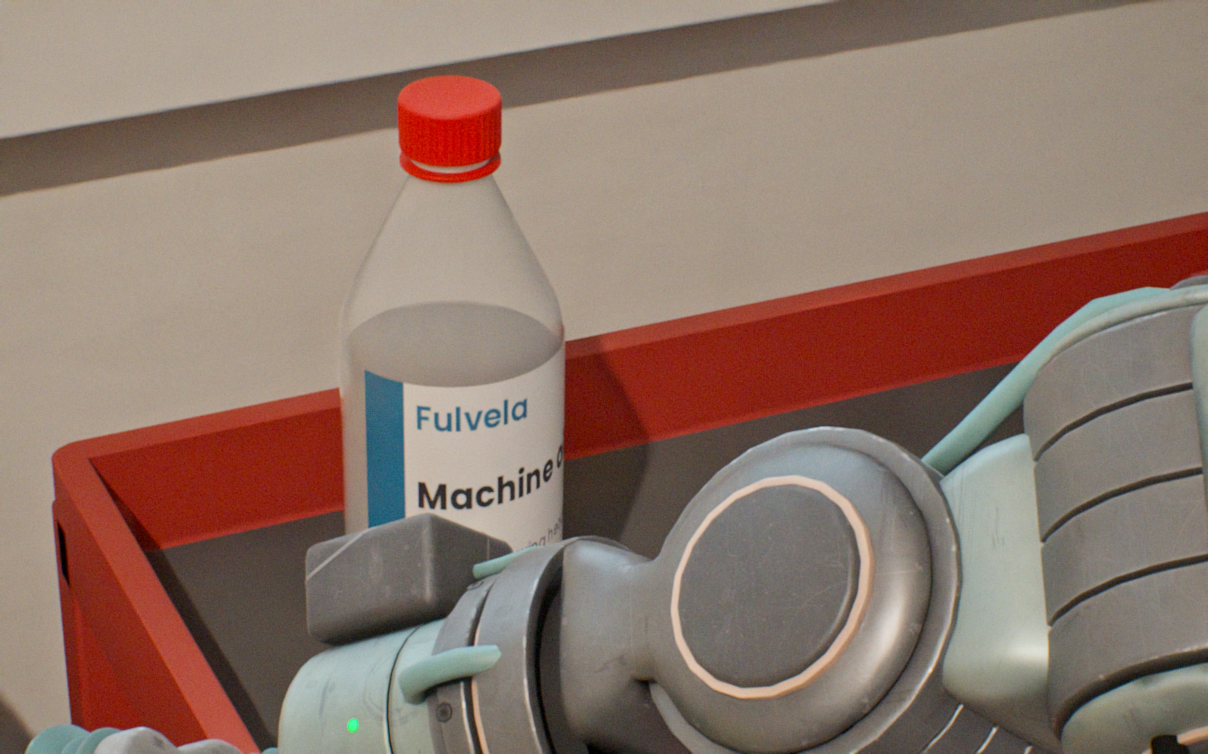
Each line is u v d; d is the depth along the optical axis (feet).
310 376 3.912
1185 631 1.622
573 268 4.012
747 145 4.040
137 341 3.775
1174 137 4.362
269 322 3.846
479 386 2.835
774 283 4.169
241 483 3.337
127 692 3.093
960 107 4.166
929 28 4.080
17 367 3.718
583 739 1.890
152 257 3.729
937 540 1.772
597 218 3.991
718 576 1.809
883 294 3.608
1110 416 1.702
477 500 2.897
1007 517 1.761
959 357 3.707
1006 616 1.735
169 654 2.907
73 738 2.145
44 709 3.974
